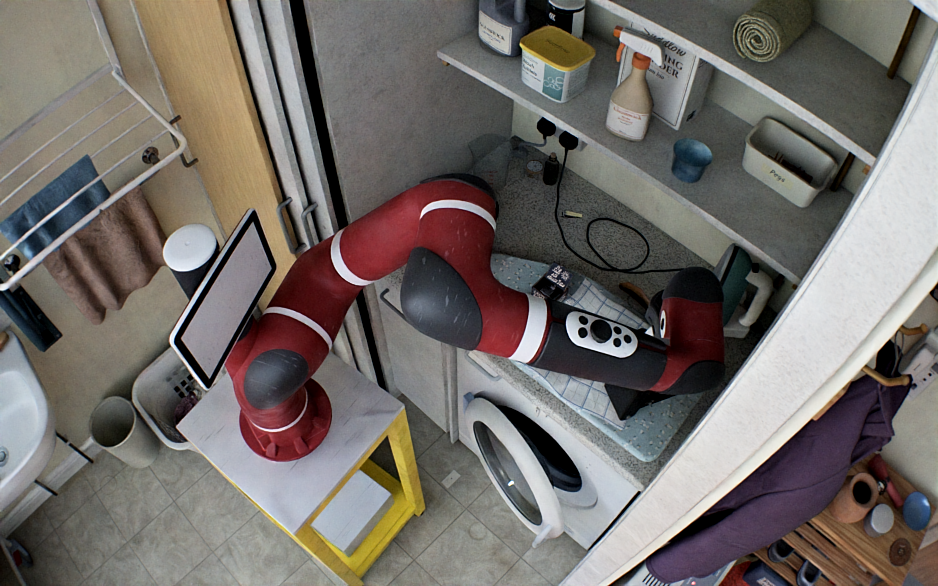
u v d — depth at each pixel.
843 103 0.821
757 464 0.702
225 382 1.418
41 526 2.020
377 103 1.316
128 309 1.980
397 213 0.938
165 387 2.218
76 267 1.619
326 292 1.103
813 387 0.534
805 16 0.848
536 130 1.759
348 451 1.331
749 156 1.111
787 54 0.883
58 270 1.552
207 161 1.700
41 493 2.045
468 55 1.337
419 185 0.908
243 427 1.347
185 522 2.077
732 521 1.017
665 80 1.148
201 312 0.897
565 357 0.823
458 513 2.117
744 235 1.060
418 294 0.787
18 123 1.291
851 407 0.752
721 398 0.681
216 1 0.998
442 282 0.783
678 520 0.952
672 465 0.825
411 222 0.933
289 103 1.199
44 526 2.022
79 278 1.639
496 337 0.804
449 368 1.774
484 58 1.331
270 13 1.018
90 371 1.983
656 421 1.291
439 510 2.123
